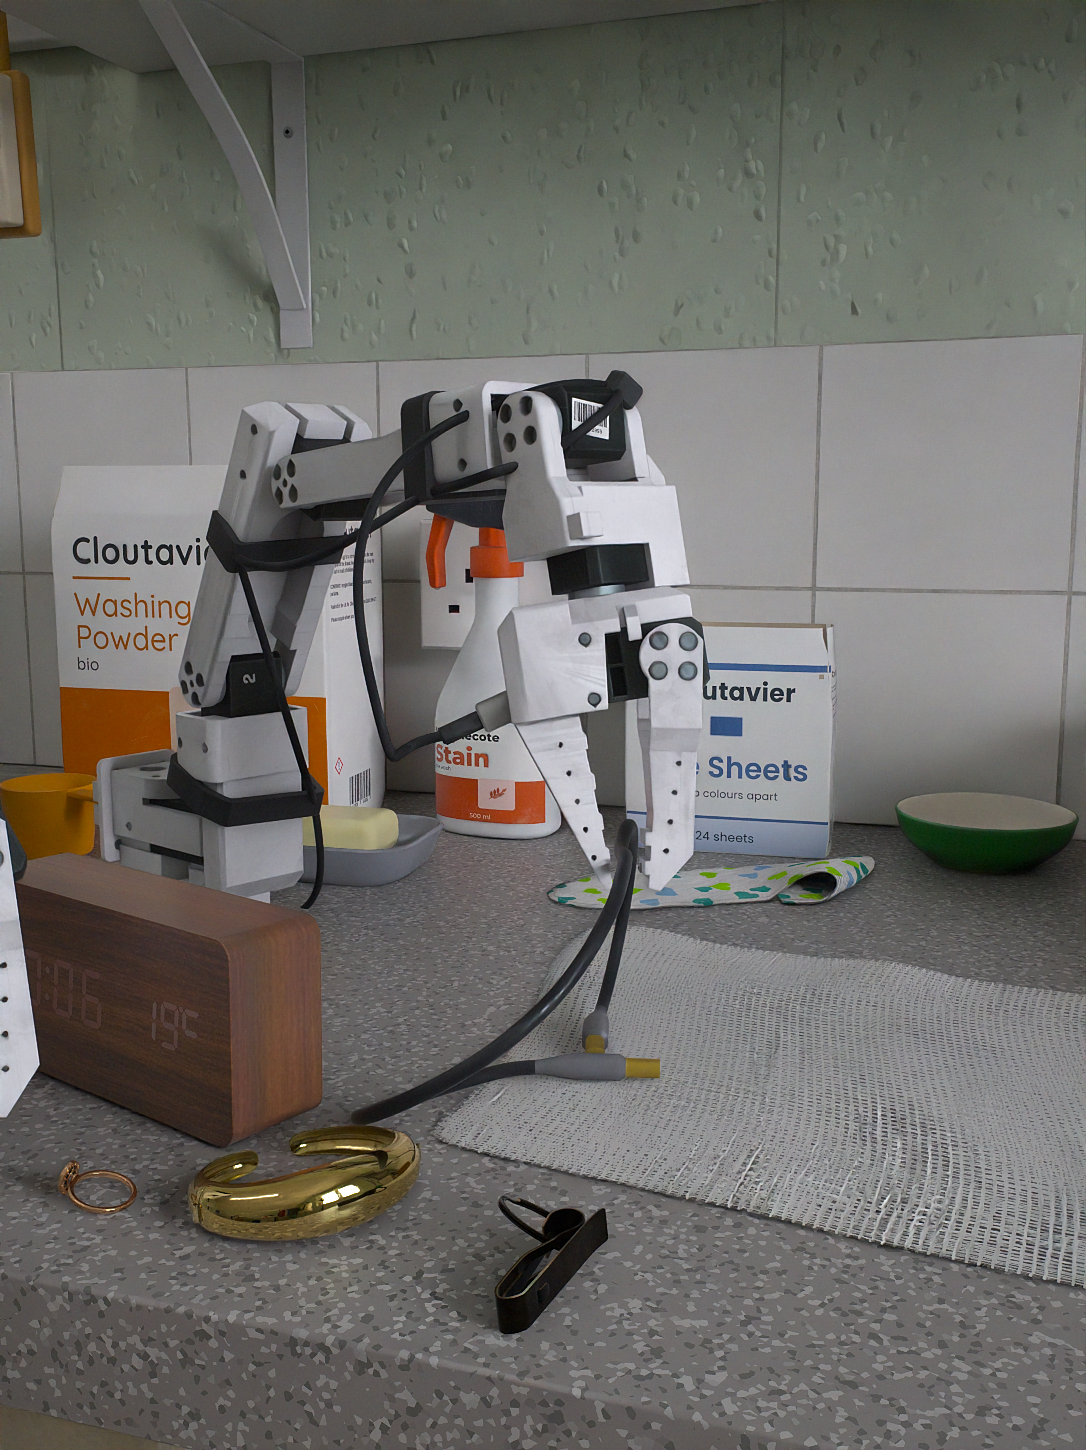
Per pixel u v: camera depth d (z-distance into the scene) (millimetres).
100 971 498
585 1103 490
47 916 515
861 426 884
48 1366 396
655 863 492
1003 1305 380
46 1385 398
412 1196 437
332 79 971
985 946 675
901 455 879
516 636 481
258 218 957
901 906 740
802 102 875
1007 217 847
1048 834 780
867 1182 435
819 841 832
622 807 973
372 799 954
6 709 1128
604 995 569
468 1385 353
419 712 1011
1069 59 825
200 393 1032
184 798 654
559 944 678
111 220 1042
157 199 1027
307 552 626
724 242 902
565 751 488
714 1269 396
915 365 869
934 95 850
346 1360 364
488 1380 351
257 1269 397
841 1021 580
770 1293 384
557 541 474
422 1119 490
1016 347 849
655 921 714
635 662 486
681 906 735
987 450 862
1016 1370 352
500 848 862
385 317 983
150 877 533
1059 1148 461
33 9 884
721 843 847
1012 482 860
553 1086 505
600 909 735
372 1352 361
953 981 621
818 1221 416
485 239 952
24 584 1106
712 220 902
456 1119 486
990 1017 585
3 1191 443
